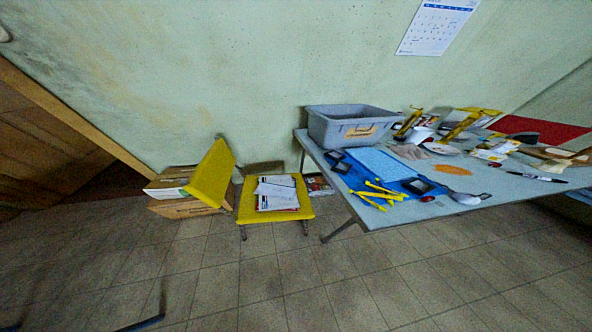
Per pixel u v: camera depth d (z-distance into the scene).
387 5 0.544
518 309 0.670
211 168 0.478
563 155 0.602
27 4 0.405
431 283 0.748
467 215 1.104
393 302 0.685
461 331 0.611
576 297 0.708
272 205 0.665
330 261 0.828
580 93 0.972
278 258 0.838
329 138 0.601
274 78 0.678
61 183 1.175
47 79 0.537
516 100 1.126
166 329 0.606
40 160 1.098
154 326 0.613
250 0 0.473
